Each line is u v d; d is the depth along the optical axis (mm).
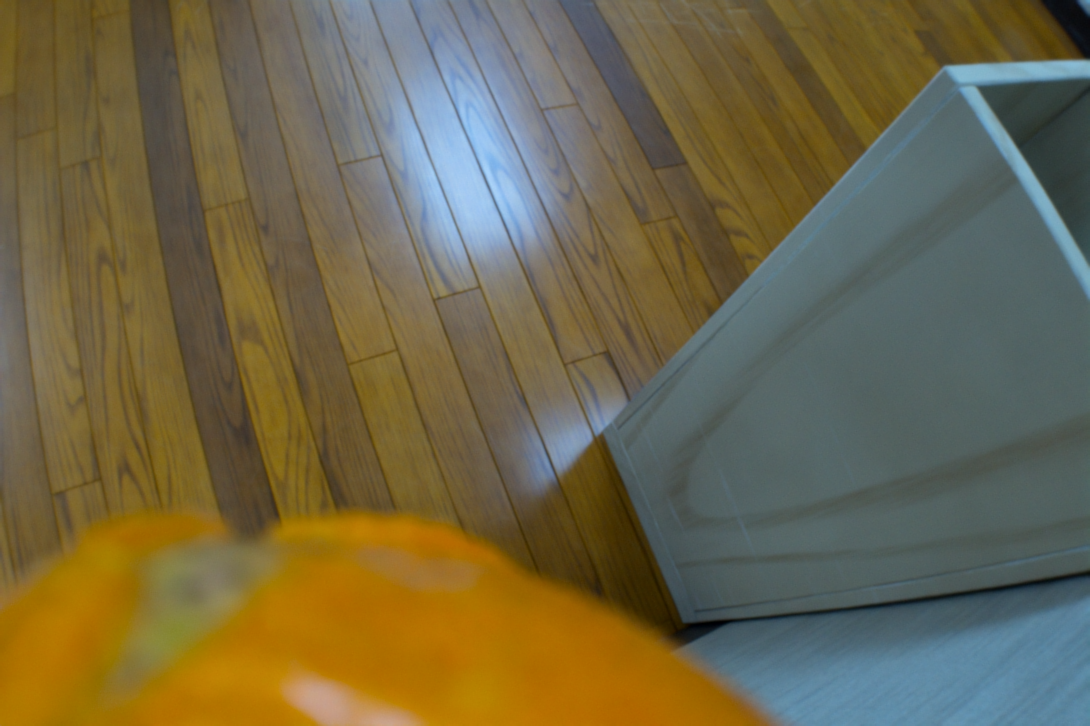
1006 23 1361
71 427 639
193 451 665
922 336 329
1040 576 292
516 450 746
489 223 837
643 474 704
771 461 487
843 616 445
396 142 849
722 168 957
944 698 234
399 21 925
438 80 900
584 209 876
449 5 957
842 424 405
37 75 767
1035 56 1342
